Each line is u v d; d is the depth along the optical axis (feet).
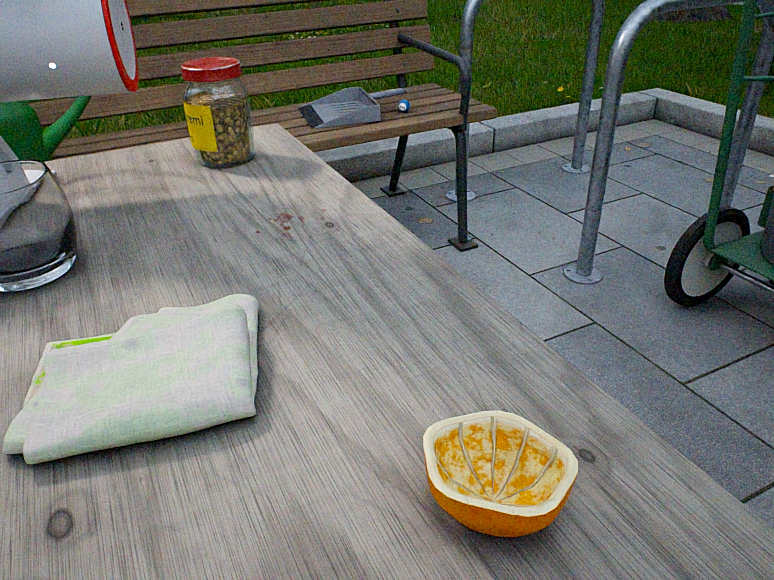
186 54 6.218
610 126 5.542
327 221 1.901
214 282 1.606
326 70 6.844
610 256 6.747
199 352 1.239
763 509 3.913
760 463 4.228
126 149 2.542
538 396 1.201
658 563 0.892
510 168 9.069
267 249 1.755
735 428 4.513
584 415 1.153
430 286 1.559
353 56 14.497
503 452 1.010
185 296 1.551
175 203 2.053
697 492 0.996
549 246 6.984
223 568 0.905
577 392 1.207
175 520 0.979
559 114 10.006
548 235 7.214
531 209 7.838
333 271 1.638
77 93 1.863
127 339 1.279
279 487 1.029
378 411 1.178
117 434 1.081
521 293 6.156
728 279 5.892
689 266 5.566
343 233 1.828
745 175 8.591
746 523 0.945
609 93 5.405
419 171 9.054
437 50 6.458
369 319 1.442
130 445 1.120
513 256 6.810
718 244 5.459
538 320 5.750
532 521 0.843
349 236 1.810
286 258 1.706
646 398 4.811
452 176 8.849
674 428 4.530
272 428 1.147
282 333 1.404
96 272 1.669
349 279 1.600
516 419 0.989
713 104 10.227
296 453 1.092
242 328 1.286
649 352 5.299
